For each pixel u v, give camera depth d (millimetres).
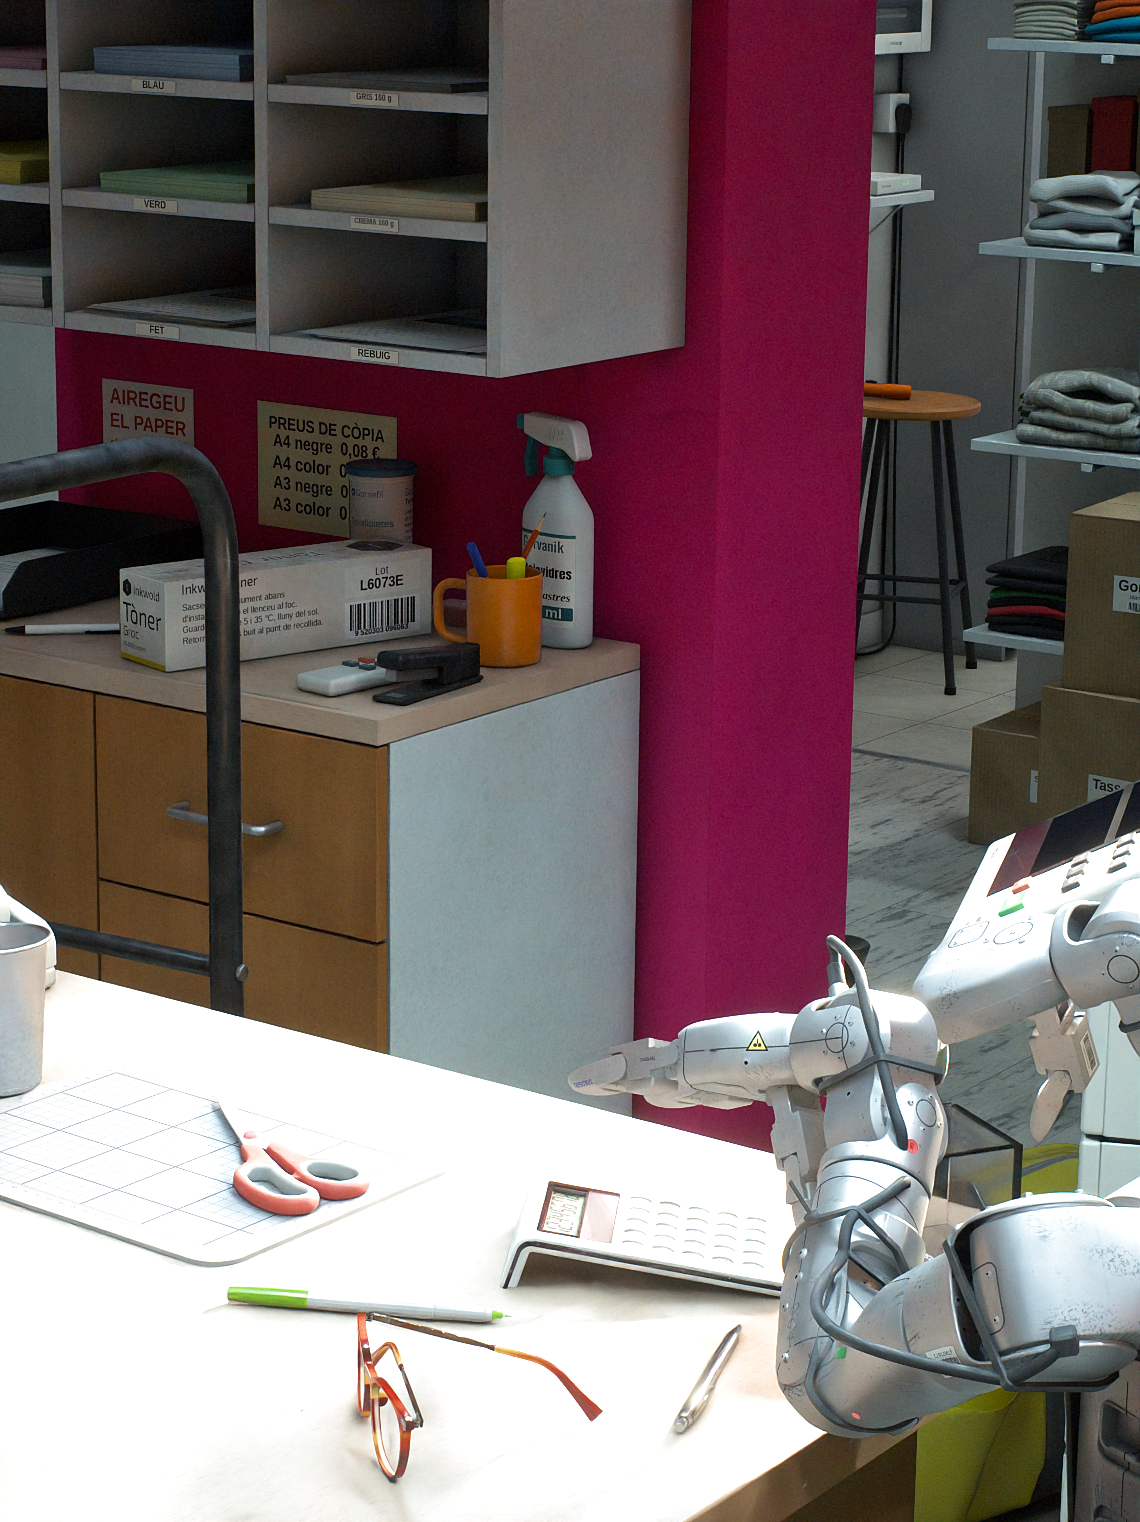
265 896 3627
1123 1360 1583
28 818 3813
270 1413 1796
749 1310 1934
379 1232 2038
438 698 3585
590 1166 2147
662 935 3931
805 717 3996
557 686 3735
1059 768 5948
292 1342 1884
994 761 6402
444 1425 1785
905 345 7964
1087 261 6079
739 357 3769
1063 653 5907
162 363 4211
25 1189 2090
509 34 3428
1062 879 2512
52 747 3770
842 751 4076
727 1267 1954
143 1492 1707
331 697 3583
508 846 3707
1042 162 6472
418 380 3986
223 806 2986
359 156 3745
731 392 3766
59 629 3857
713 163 3696
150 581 3679
